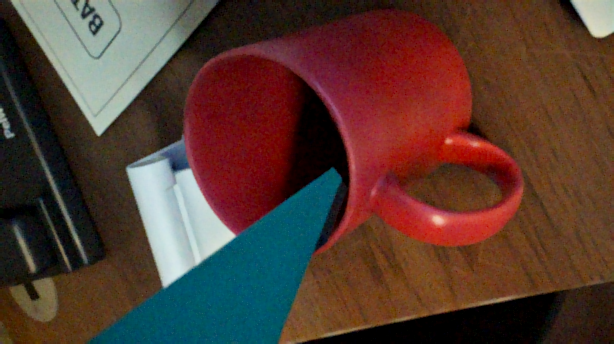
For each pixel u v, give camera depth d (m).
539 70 0.266
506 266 0.305
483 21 0.273
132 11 0.393
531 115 0.274
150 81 0.410
